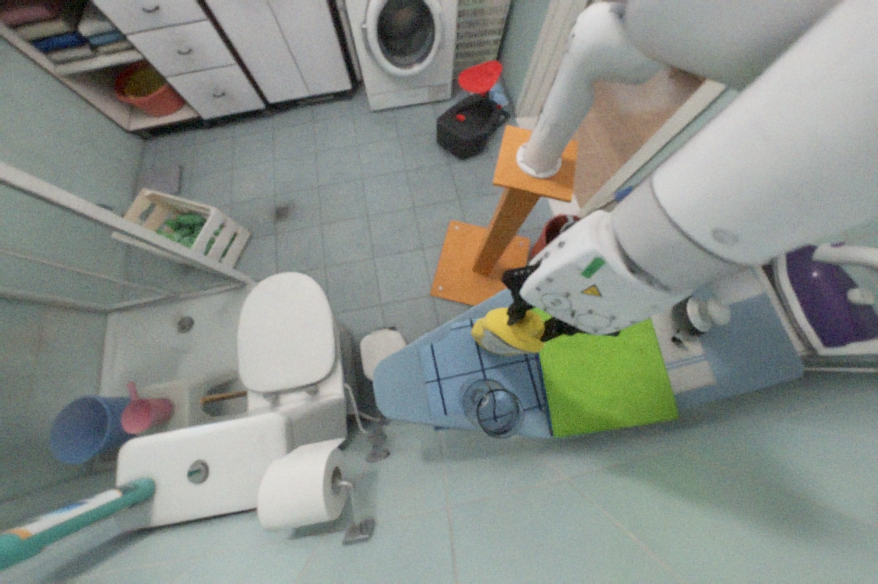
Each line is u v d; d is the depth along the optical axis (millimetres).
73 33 1135
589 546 248
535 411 442
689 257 120
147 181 1570
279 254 1449
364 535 330
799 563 183
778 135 81
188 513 455
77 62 1225
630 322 201
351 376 1187
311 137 1662
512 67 1623
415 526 340
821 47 72
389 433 878
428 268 1424
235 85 1440
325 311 900
